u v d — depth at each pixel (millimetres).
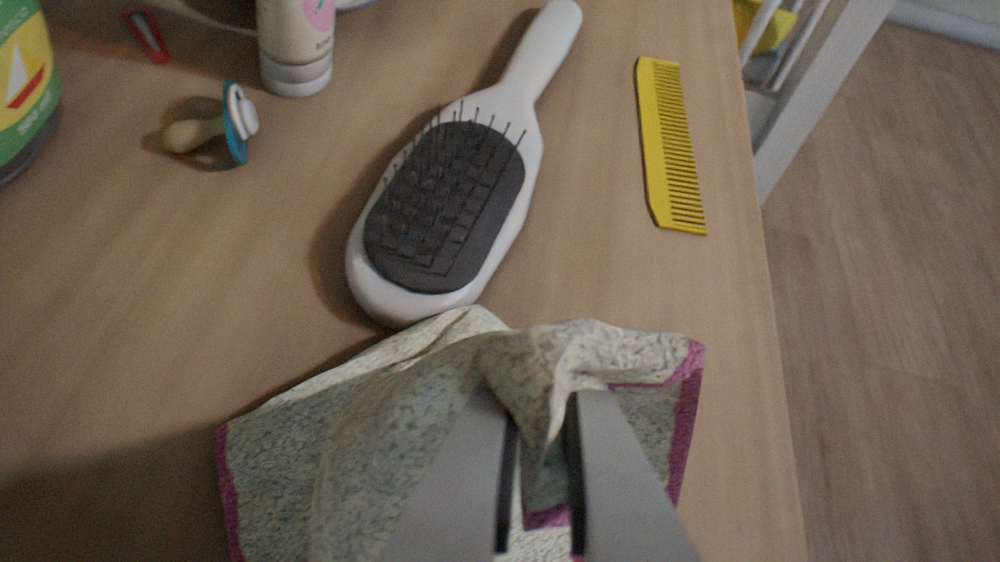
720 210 362
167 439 230
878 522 1066
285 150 329
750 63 892
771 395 290
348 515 140
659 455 156
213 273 276
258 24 334
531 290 302
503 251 301
